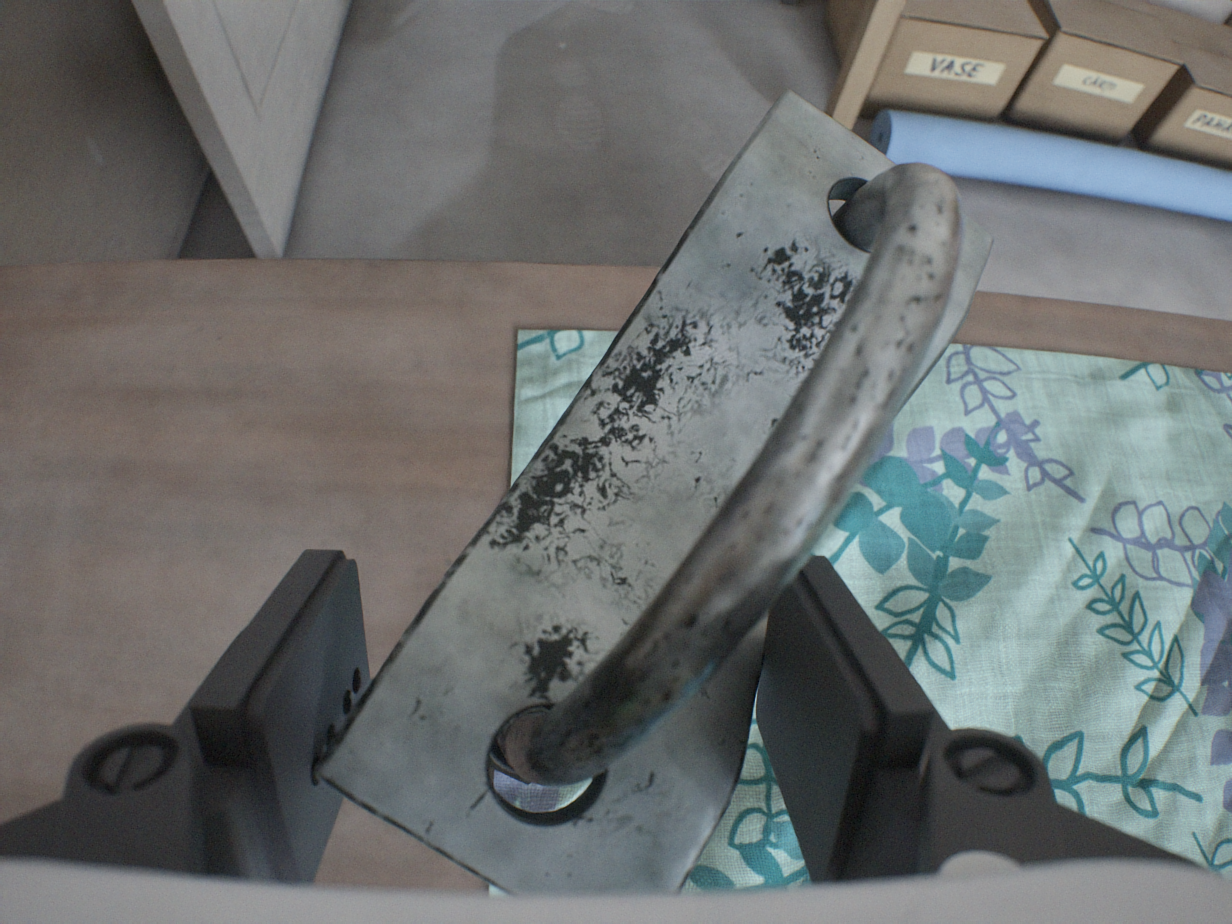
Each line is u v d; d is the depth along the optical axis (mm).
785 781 99
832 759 82
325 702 91
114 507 202
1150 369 247
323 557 100
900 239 70
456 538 206
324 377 224
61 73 798
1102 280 1275
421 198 1234
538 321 237
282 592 90
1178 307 1267
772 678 108
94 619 188
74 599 190
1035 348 247
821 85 1433
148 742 68
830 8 1482
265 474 210
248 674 74
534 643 94
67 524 199
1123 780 187
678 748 94
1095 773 187
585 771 78
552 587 102
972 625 203
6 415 211
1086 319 255
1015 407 235
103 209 933
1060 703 195
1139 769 188
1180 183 1292
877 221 103
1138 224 1352
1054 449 229
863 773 76
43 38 751
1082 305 258
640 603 108
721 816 92
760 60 1452
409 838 173
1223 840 180
